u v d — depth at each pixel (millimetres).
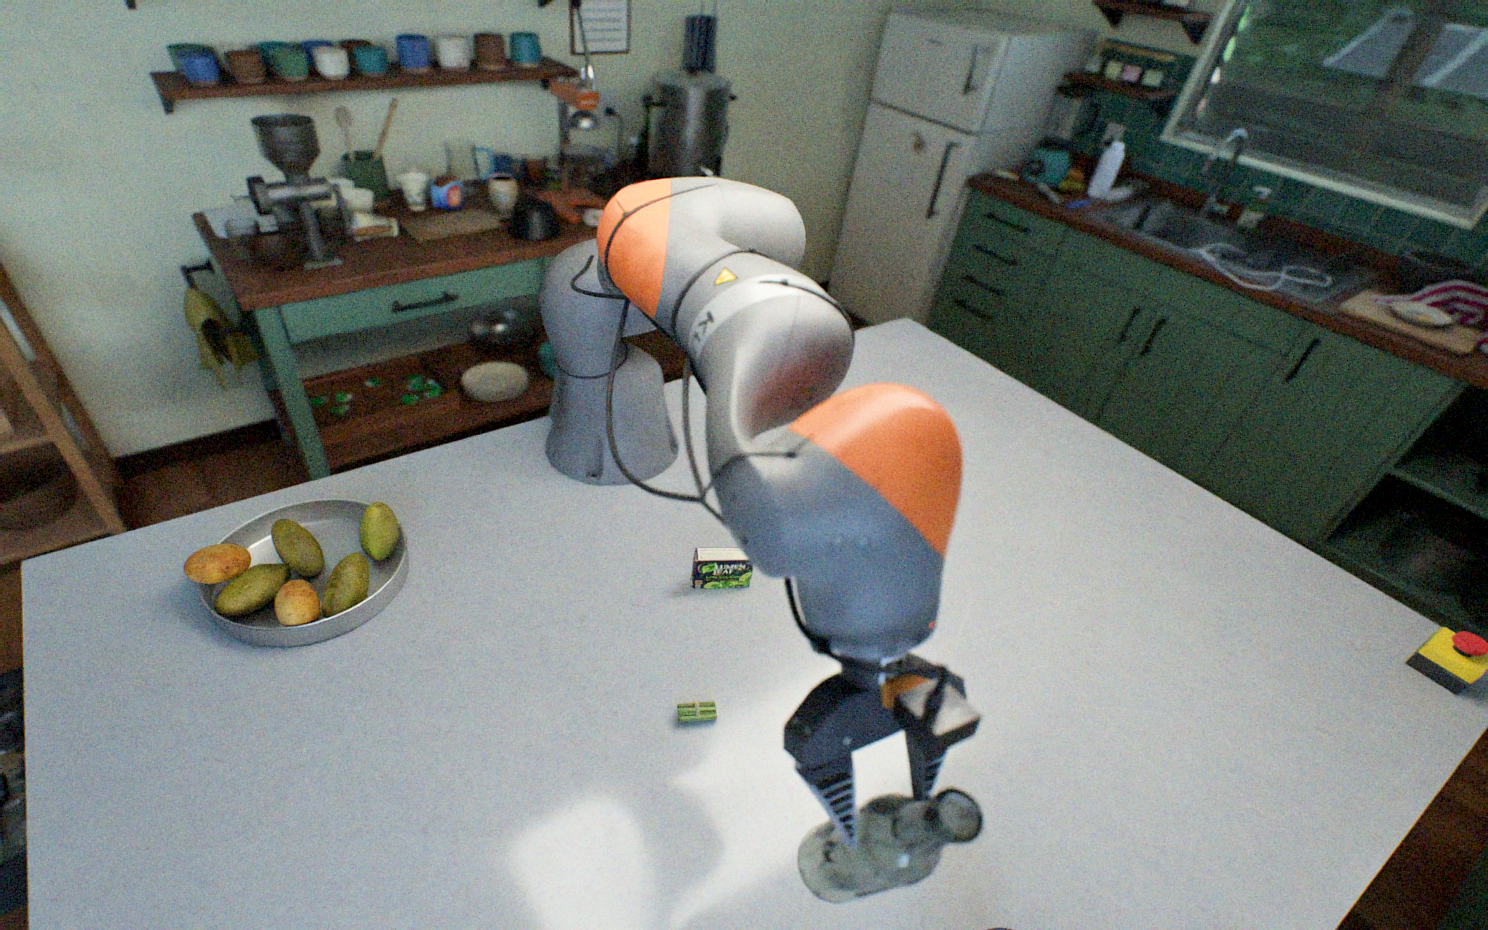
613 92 2673
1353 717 1084
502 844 848
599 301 1140
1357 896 882
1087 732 1027
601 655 1060
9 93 1805
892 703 554
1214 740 1034
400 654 1034
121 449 2430
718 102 2263
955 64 2893
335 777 893
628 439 1317
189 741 912
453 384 2640
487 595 1128
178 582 1099
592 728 971
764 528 502
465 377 2600
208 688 970
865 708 565
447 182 2281
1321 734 1057
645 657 1064
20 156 1882
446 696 989
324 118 2213
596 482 1341
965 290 3292
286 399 2045
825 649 540
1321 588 1292
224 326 1981
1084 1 3093
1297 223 2763
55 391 2029
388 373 2584
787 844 875
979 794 943
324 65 1978
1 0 1710
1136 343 2777
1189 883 878
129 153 2001
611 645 1075
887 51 3113
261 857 817
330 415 2372
